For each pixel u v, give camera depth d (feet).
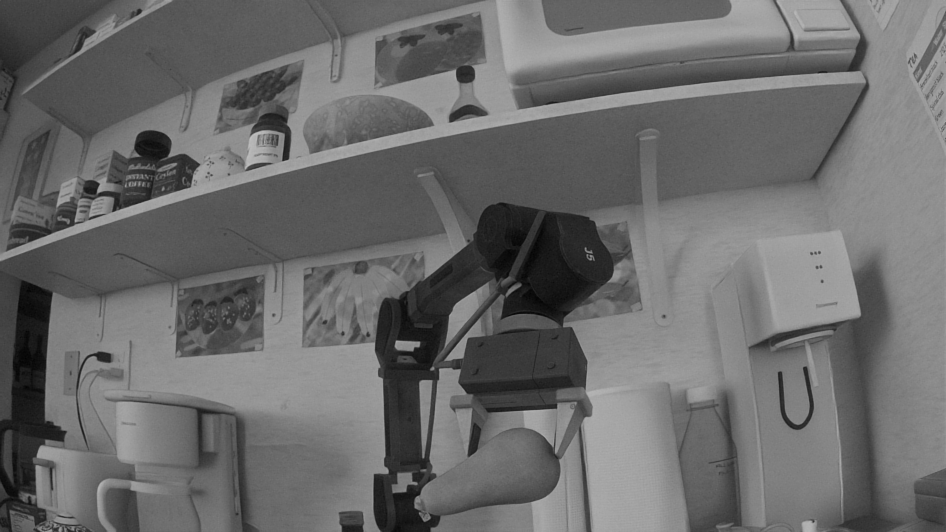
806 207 2.717
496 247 1.824
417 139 2.230
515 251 1.797
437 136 2.211
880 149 1.913
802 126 2.213
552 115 2.122
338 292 3.204
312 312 3.205
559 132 2.232
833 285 1.880
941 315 1.554
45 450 2.334
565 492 2.275
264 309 3.301
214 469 2.662
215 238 2.951
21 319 6.319
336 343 3.106
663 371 2.658
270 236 3.000
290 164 2.353
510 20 2.087
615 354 2.743
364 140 2.455
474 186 2.644
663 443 2.154
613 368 2.724
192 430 2.467
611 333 2.781
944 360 1.531
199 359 3.311
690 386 2.600
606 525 2.121
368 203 2.723
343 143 2.457
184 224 2.730
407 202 2.751
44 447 2.351
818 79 1.906
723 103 2.051
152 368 3.390
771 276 1.922
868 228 2.166
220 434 2.744
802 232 2.684
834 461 1.955
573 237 1.614
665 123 2.194
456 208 2.836
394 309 2.481
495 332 1.670
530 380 1.503
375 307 3.119
